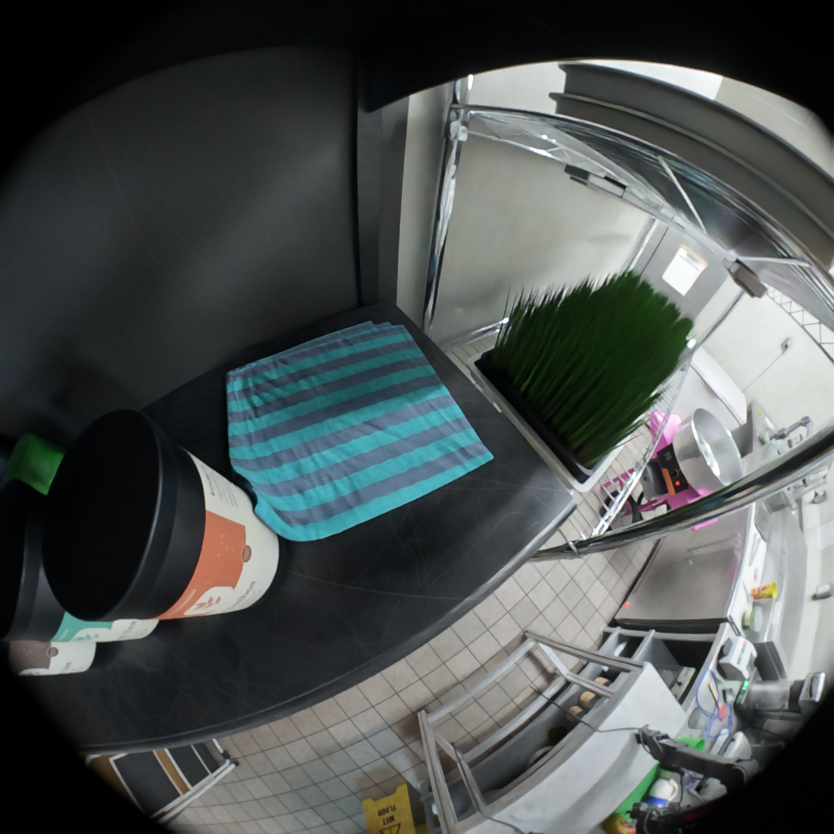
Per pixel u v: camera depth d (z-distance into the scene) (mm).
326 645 133
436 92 159
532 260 490
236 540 104
